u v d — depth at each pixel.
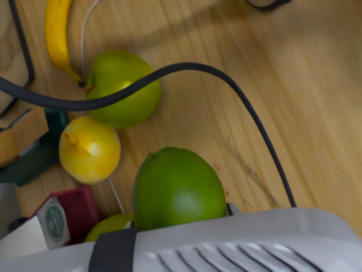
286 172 0.468
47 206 0.609
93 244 0.085
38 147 0.634
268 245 0.074
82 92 0.682
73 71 0.675
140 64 0.534
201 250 0.075
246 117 0.497
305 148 0.454
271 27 0.474
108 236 0.084
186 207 0.255
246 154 0.499
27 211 0.792
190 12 0.543
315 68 0.444
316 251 0.072
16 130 0.653
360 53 0.416
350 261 0.070
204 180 0.265
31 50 0.767
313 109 0.447
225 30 0.511
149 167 0.270
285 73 0.465
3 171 0.692
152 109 0.554
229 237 0.078
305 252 0.072
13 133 0.658
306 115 0.452
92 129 0.574
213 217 0.263
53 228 0.601
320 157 0.444
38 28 0.751
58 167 0.728
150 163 0.274
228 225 0.082
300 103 0.456
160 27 0.575
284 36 0.465
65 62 0.676
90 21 0.664
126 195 0.627
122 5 0.619
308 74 0.449
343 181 0.430
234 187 0.511
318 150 0.445
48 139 0.710
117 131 0.634
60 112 0.690
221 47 0.516
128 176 0.623
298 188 0.460
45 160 0.700
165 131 0.576
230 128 0.511
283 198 0.472
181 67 0.313
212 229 0.082
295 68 0.458
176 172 0.261
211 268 0.073
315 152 0.447
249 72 0.493
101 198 0.662
